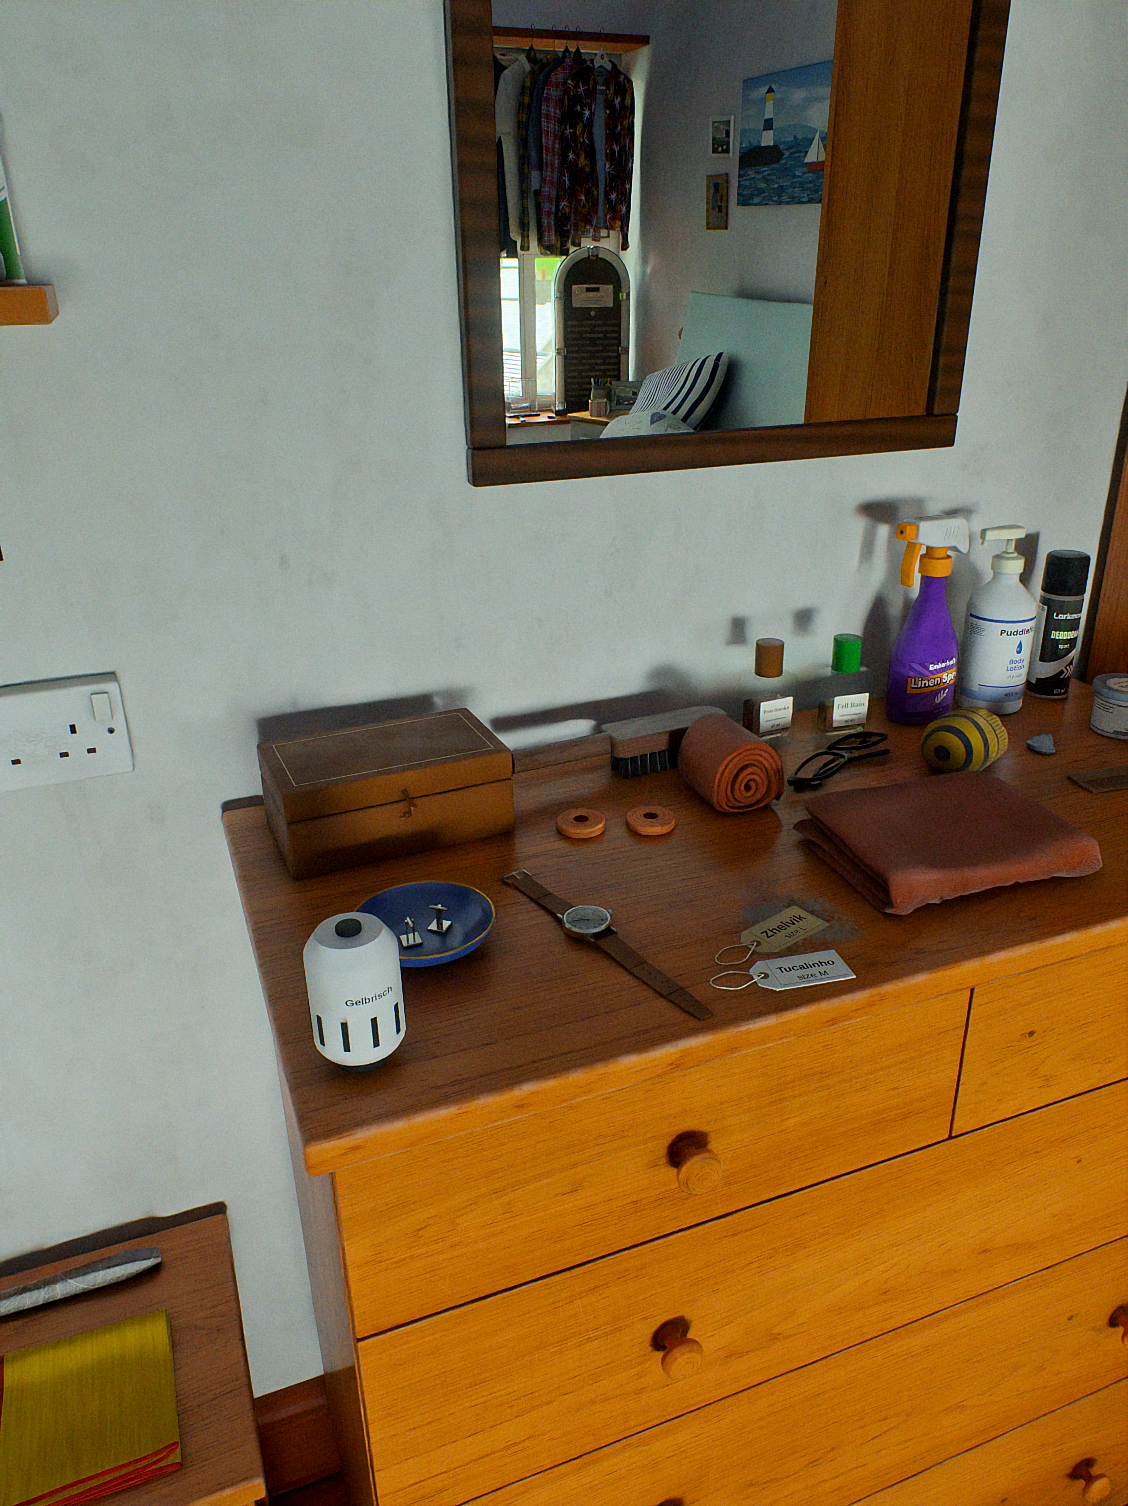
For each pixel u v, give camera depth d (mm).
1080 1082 939
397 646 1082
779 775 1031
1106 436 1315
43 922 1051
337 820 925
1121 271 1238
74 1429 986
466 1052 722
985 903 880
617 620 1162
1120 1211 1039
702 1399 903
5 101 815
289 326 942
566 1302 800
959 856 896
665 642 1193
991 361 1217
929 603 1181
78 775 979
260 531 994
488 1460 832
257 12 853
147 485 946
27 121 824
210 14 842
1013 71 1102
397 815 947
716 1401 914
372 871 942
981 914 865
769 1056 785
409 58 902
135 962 1100
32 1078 1104
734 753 1005
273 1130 1234
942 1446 1075
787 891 902
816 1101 822
